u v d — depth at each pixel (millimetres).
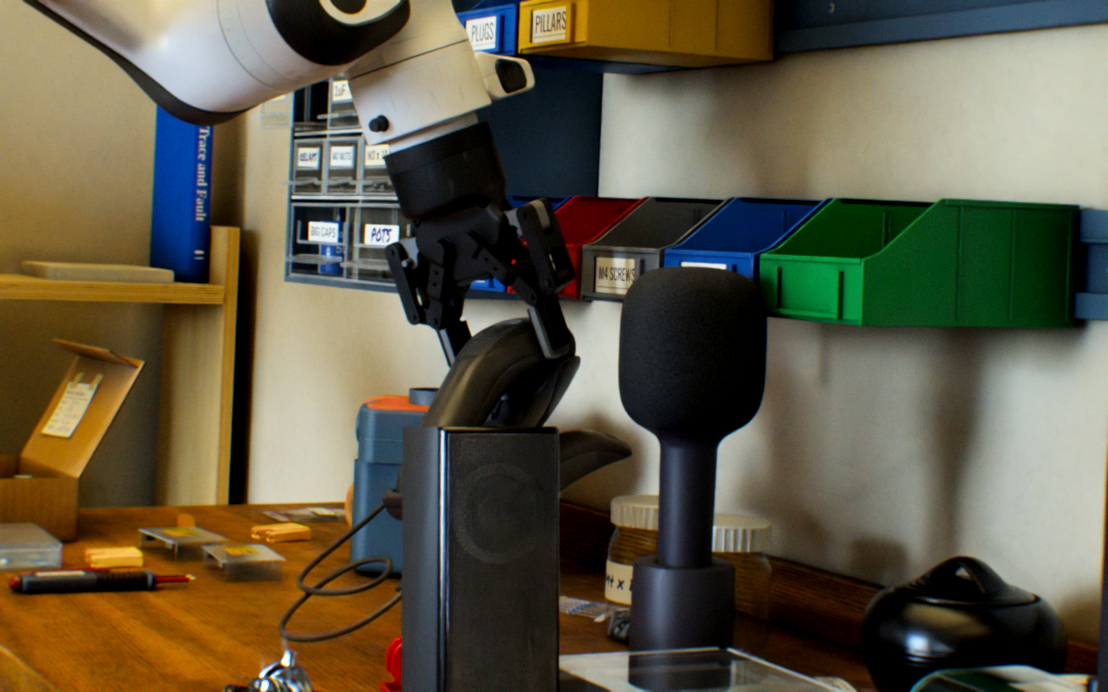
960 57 1395
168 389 2668
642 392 1232
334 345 2316
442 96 1375
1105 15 1259
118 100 2699
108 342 2700
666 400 1225
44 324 2659
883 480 1450
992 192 1362
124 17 1335
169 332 2673
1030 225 1254
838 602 1464
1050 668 1152
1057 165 1309
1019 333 1334
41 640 1352
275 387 2468
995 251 1242
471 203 1397
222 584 1592
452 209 1408
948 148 1402
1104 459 1263
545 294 1388
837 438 1499
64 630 1388
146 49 1351
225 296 2502
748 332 1245
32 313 2652
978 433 1365
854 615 1447
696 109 1680
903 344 1437
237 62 1322
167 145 2620
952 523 1384
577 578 1694
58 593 1524
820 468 1515
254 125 2562
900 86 1450
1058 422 1299
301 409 2394
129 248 2711
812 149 1538
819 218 1305
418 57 1370
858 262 1197
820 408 1518
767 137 1590
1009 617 1144
